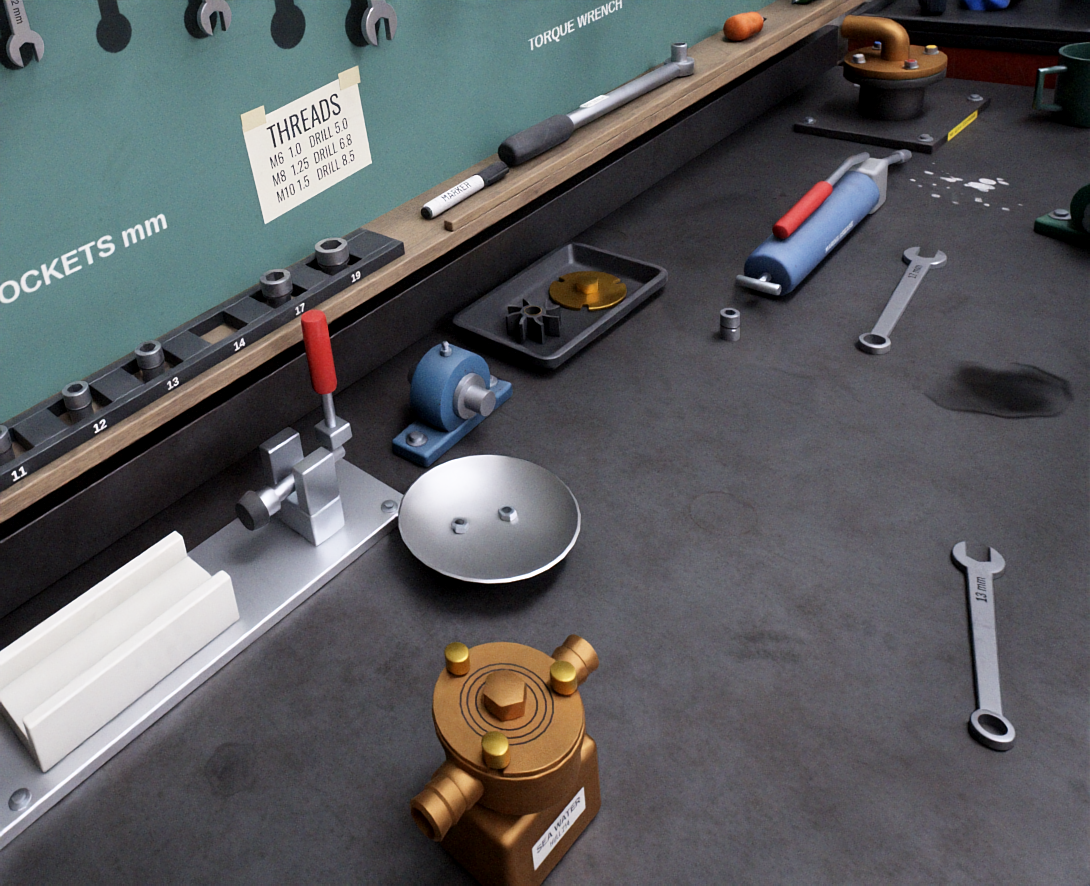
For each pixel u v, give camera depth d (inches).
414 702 28.66
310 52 39.02
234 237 38.36
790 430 36.39
